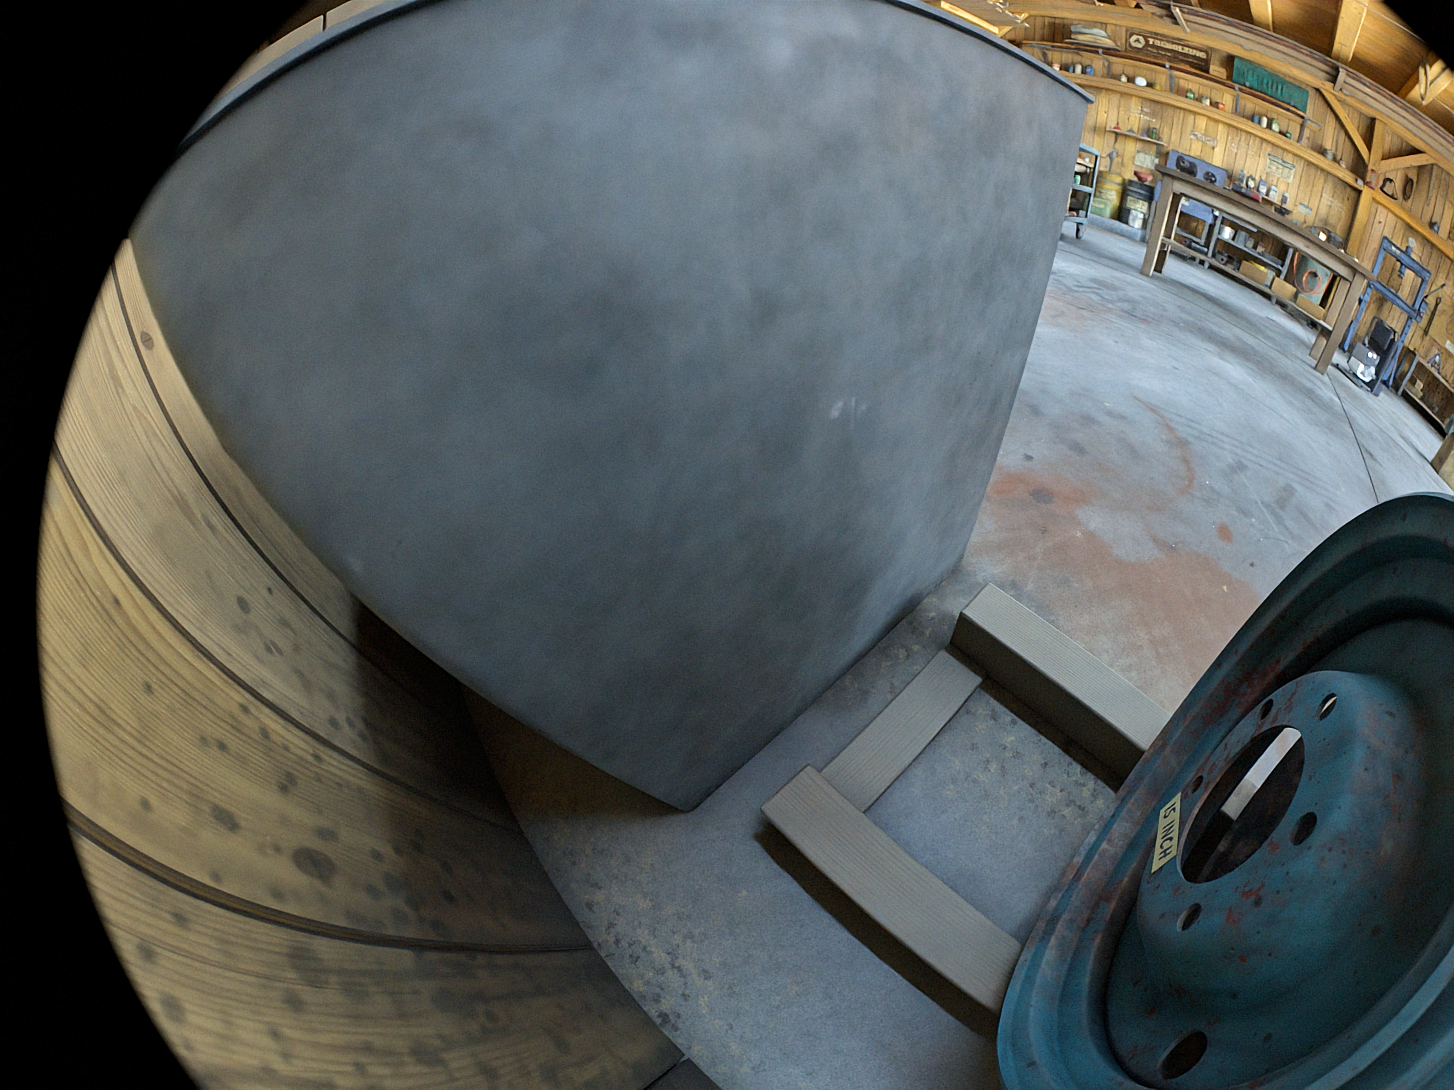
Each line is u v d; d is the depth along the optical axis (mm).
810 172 124
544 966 241
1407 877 63
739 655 312
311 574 237
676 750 323
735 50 70
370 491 85
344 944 90
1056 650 454
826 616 382
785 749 469
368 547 92
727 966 337
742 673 331
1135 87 2382
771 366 181
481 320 86
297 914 72
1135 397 946
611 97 63
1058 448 785
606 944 338
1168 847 235
